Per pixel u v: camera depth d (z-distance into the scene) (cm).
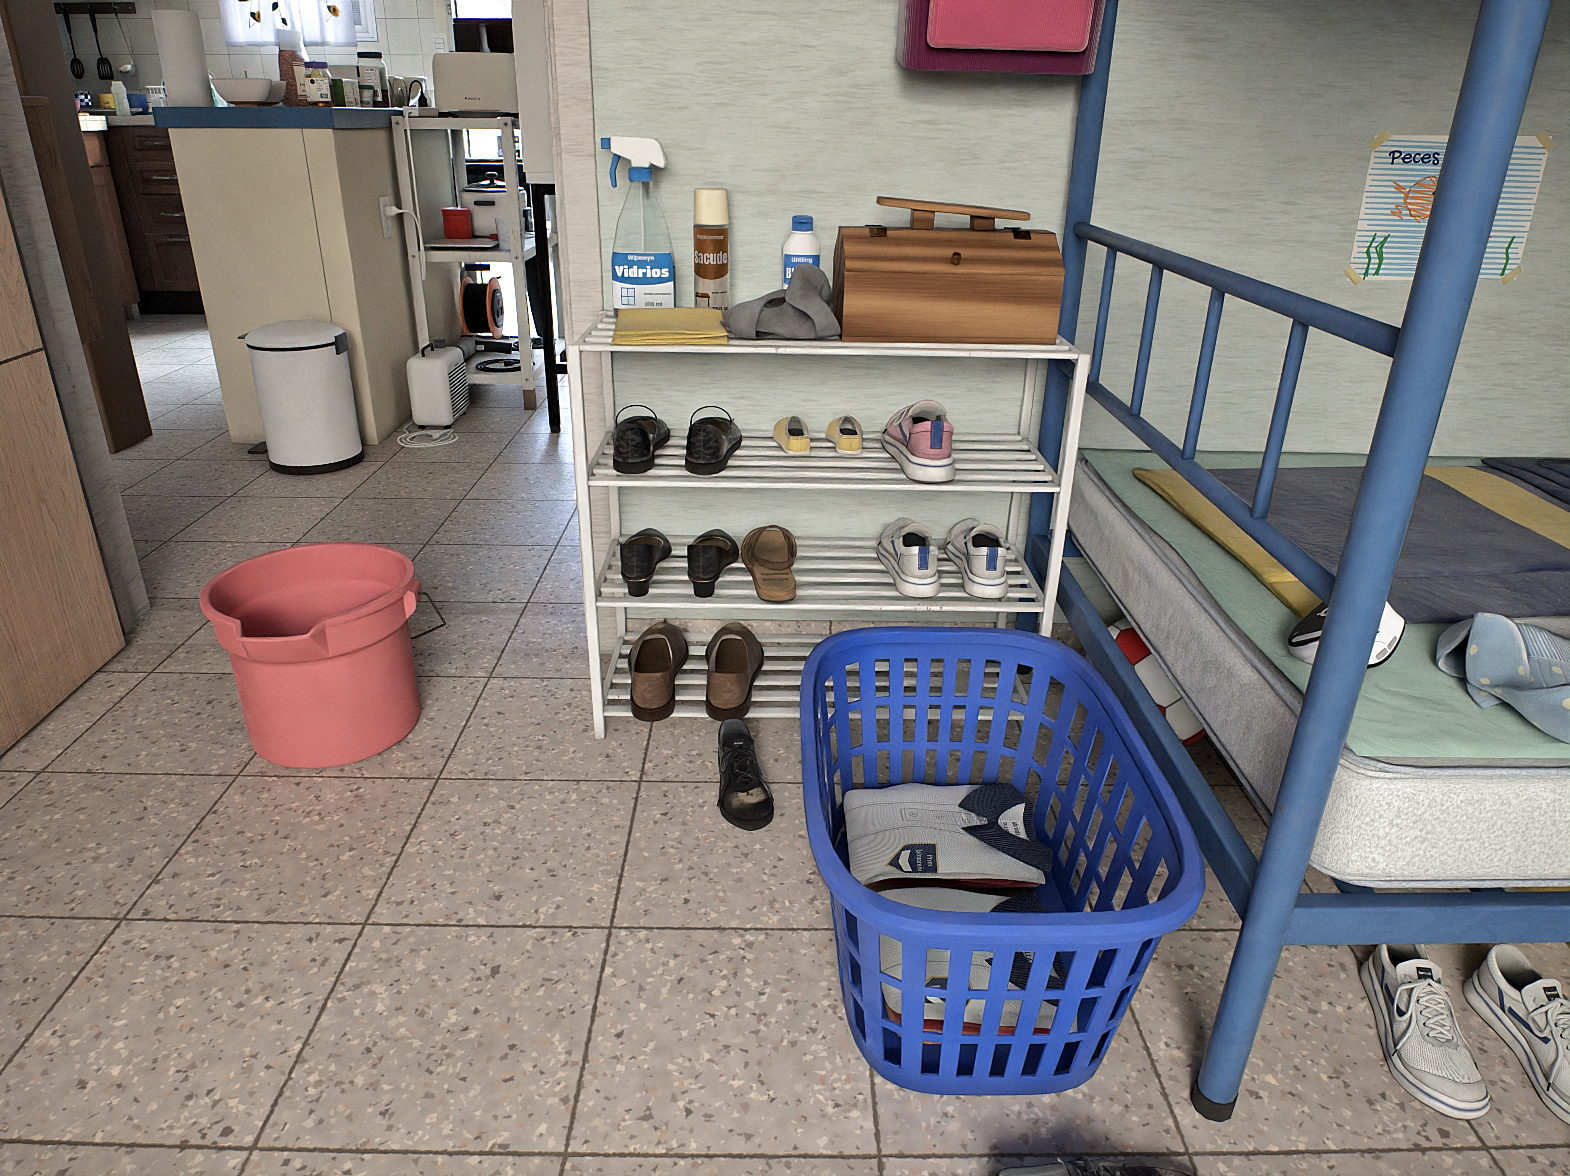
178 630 190.0
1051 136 150.2
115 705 165.5
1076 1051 106.4
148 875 128.6
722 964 117.4
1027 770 139.5
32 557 157.3
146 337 438.4
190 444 296.9
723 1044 107.1
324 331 265.0
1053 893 128.6
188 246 471.7
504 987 113.5
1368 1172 94.3
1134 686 124.3
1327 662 78.7
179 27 254.9
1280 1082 103.5
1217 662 108.9
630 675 166.9
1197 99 148.2
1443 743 86.6
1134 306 160.8
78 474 174.8
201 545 227.6
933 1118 99.4
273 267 276.9
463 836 137.4
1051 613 150.8
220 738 157.5
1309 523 129.3
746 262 157.5
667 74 146.3
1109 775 153.1
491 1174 93.1
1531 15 59.1
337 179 267.6
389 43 486.7
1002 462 153.0
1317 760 81.6
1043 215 154.9
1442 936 90.5
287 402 264.3
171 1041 105.4
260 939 119.1
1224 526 127.1
